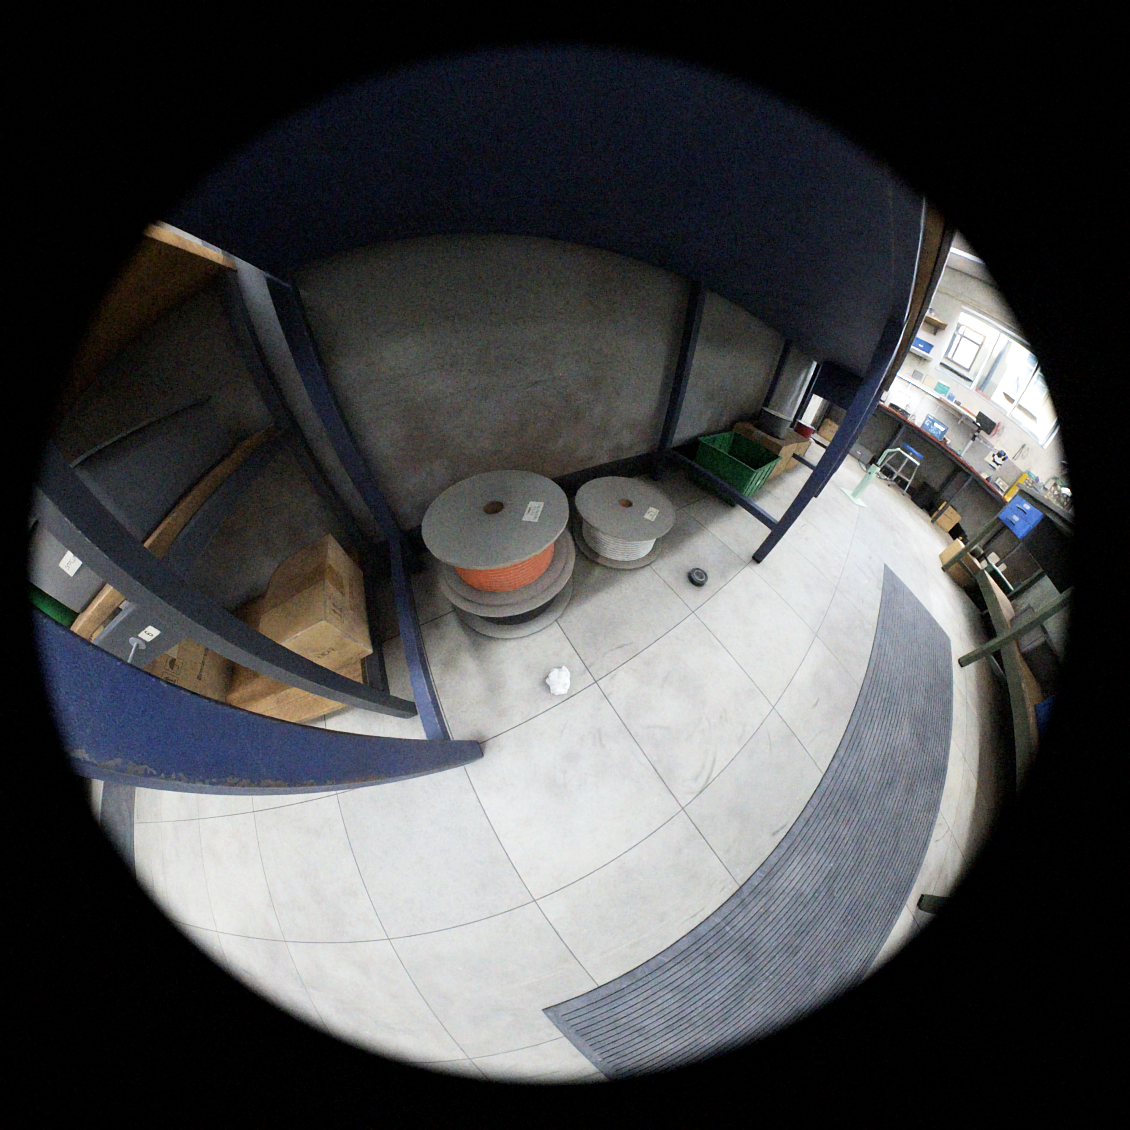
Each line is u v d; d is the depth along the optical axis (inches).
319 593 12.30
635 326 20.62
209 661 10.09
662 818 11.86
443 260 10.16
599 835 11.52
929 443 34.03
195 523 3.99
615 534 23.56
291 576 13.22
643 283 16.79
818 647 18.84
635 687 18.90
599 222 7.90
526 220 7.80
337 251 5.75
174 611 2.73
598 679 19.55
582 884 9.06
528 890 8.79
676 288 18.02
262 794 2.07
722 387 33.84
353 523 20.46
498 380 19.73
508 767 15.03
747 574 26.12
